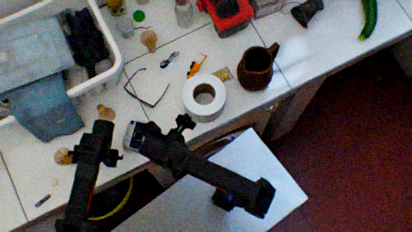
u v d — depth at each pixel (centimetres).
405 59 261.9
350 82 268.4
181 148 119.8
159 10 181.0
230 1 160.7
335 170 254.8
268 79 161.3
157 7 181.4
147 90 172.1
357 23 176.4
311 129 261.6
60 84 151.0
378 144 258.0
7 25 160.0
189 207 157.2
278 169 159.7
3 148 167.9
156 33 178.4
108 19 180.7
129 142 163.0
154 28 179.0
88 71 167.3
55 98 148.8
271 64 154.6
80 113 170.5
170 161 121.2
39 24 154.0
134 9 181.5
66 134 163.6
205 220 155.8
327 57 173.1
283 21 177.8
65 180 163.9
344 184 252.6
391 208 248.4
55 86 150.9
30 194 163.0
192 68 171.5
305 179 254.0
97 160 128.9
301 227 247.1
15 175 165.0
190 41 177.0
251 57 165.9
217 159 161.4
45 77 152.0
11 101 150.7
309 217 248.4
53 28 154.2
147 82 173.0
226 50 175.4
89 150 128.9
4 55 149.4
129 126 164.5
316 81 175.2
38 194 162.9
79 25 155.4
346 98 265.8
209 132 167.1
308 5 171.4
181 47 176.4
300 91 177.6
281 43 175.4
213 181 116.9
